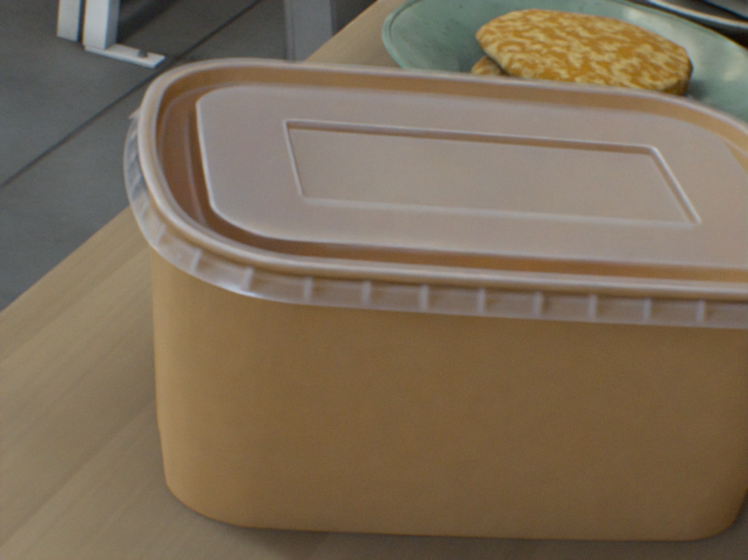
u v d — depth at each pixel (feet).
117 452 1.629
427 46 2.427
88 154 9.053
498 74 2.372
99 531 1.529
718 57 2.513
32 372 1.719
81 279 1.878
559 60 2.332
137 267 1.914
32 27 10.323
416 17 2.472
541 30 2.402
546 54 2.343
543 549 1.591
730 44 2.531
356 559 1.544
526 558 1.577
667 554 1.608
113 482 1.590
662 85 2.327
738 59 2.499
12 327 1.781
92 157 9.031
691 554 1.613
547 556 1.583
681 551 1.615
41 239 8.264
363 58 2.477
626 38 2.420
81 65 9.961
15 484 1.567
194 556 1.518
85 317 1.816
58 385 1.706
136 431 1.660
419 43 2.419
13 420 1.648
